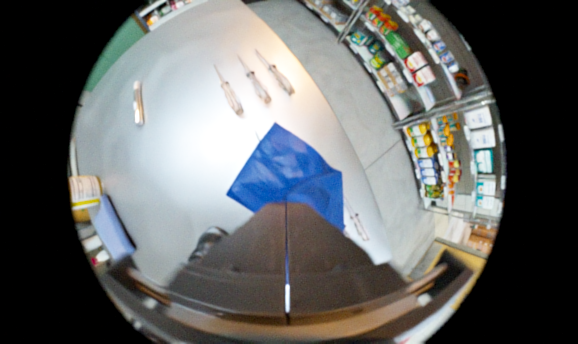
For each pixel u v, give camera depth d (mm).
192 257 128
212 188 207
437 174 1021
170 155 194
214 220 207
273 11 1077
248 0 965
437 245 1375
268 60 222
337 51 1193
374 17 667
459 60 379
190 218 200
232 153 213
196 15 188
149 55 172
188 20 185
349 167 245
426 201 1229
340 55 1197
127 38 348
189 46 193
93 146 141
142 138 181
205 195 205
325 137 238
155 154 188
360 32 894
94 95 127
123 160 171
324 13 1006
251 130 218
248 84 216
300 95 231
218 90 208
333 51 1184
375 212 256
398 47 691
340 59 1195
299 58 1120
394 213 1292
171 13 451
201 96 203
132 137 176
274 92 224
